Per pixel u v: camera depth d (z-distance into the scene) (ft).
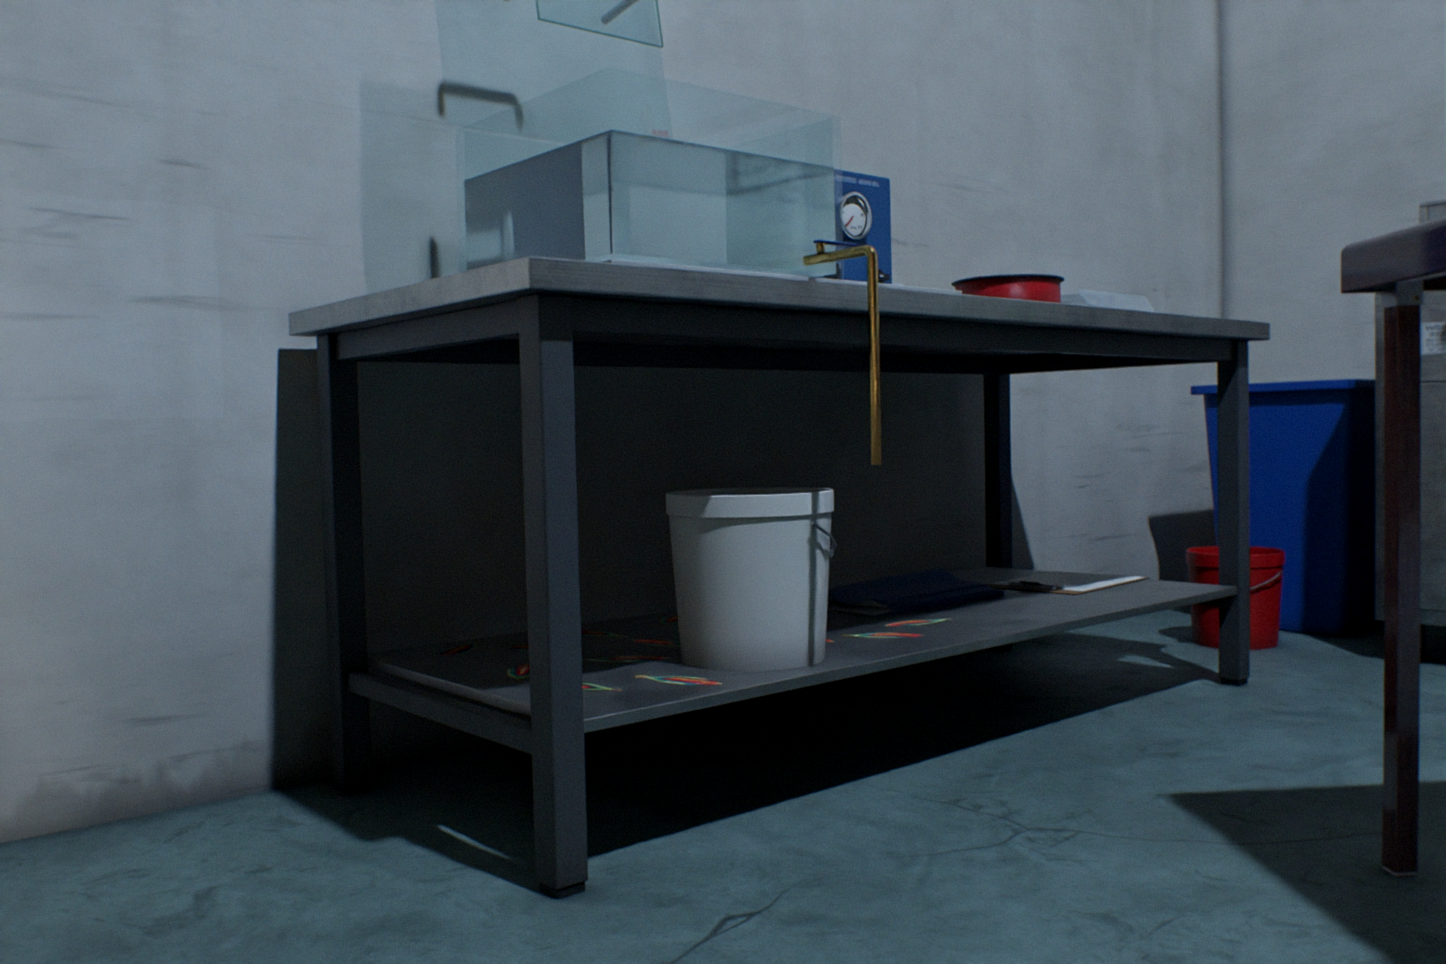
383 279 6.487
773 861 4.964
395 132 6.515
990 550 9.459
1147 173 11.330
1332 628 9.745
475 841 5.289
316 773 6.292
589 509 7.364
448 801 5.884
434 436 6.696
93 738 5.597
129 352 5.674
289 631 6.190
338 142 6.312
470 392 6.834
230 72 5.948
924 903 4.481
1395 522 4.556
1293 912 4.289
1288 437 9.864
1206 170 12.036
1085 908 4.390
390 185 6.503
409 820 5.599
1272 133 11.827
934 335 5.974
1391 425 4.566
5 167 5.322
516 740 4.818
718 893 4.630
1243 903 4.387
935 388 9.409
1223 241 12.259
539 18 5.657
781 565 5.504
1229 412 7.958
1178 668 8.653
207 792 5.935
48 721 5.473
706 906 4.504
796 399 8.458
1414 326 4.512
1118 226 11.024
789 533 5.505
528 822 5.538
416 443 6.627
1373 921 4.185
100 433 5.599
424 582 6.671
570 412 4.590
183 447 5.840
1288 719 7.083
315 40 6.221
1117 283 11.026
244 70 5.991
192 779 5.888
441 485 6.728
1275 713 7.239
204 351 5.896
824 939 4.184
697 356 7.435
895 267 9.093
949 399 9.520
